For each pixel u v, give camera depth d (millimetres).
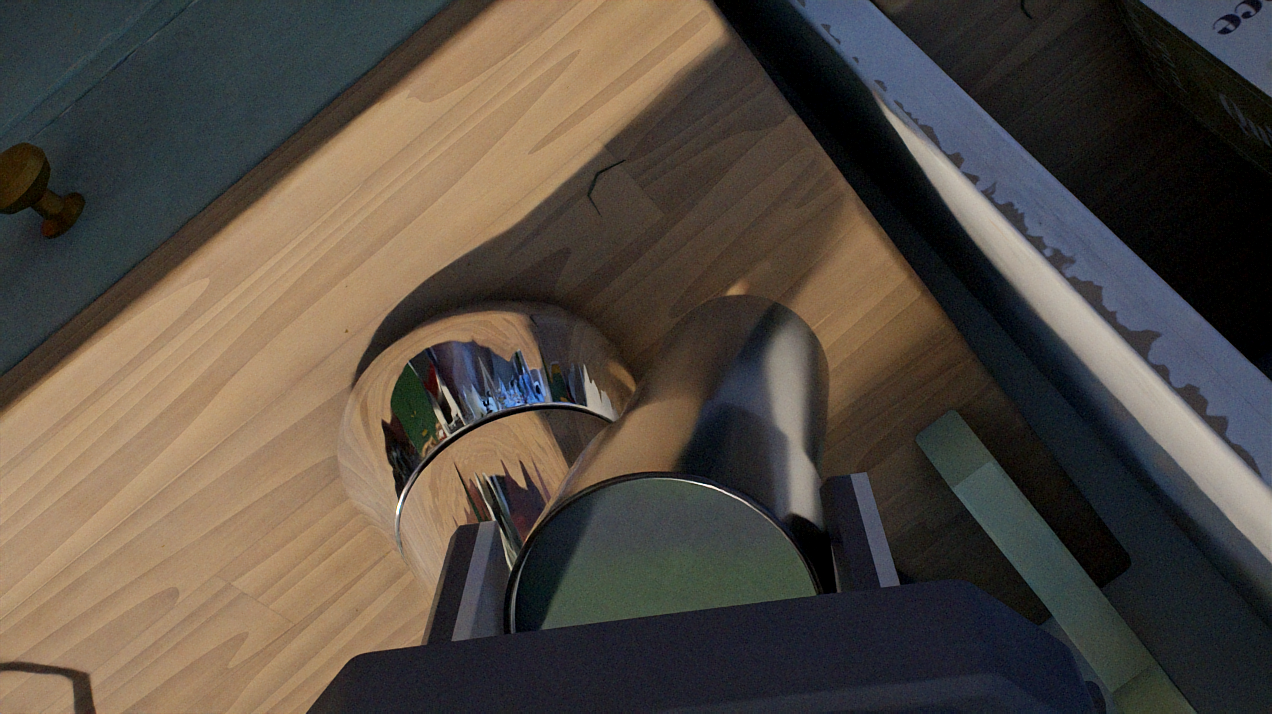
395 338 586
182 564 616
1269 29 588
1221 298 802
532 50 535
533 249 583
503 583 299
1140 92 704
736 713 216
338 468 614
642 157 575
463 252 574
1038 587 694
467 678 230
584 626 237
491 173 558
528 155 559
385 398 562
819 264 633
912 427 708
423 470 546
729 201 600
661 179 584
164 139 646
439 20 536
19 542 585
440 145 545
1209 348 472
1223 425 455
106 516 591
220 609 636
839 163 1139
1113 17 674
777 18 800
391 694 230
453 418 547
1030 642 230
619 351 599
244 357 569
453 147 547
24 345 614
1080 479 892
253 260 547
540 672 229
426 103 534
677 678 223
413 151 543
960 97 586
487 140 550
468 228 568
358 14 614
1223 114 636
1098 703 237
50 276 634
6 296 645
